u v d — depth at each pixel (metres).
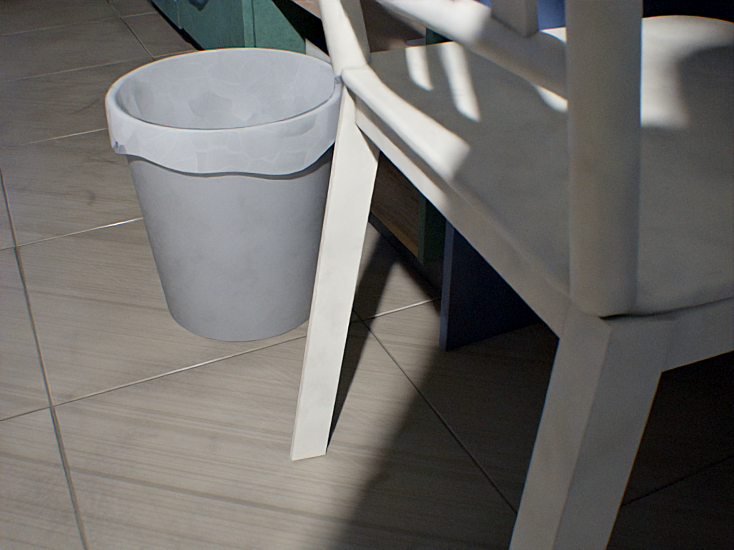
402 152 0.584
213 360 1.035
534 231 0.428
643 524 0.813
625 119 0.317
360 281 1.181
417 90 0.595
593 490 0.422
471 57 0.656
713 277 0.392
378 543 0.797
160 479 0.868
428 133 0.531
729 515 0.819
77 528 0.811
